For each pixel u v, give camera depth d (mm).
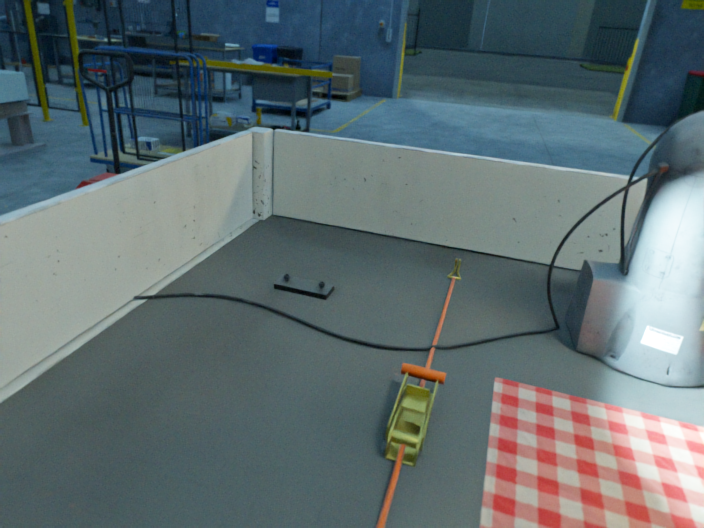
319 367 885
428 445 738
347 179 1410
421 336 993
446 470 699
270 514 620
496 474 697
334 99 10481
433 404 818
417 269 1262
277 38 11502
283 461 694
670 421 818
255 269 1205
